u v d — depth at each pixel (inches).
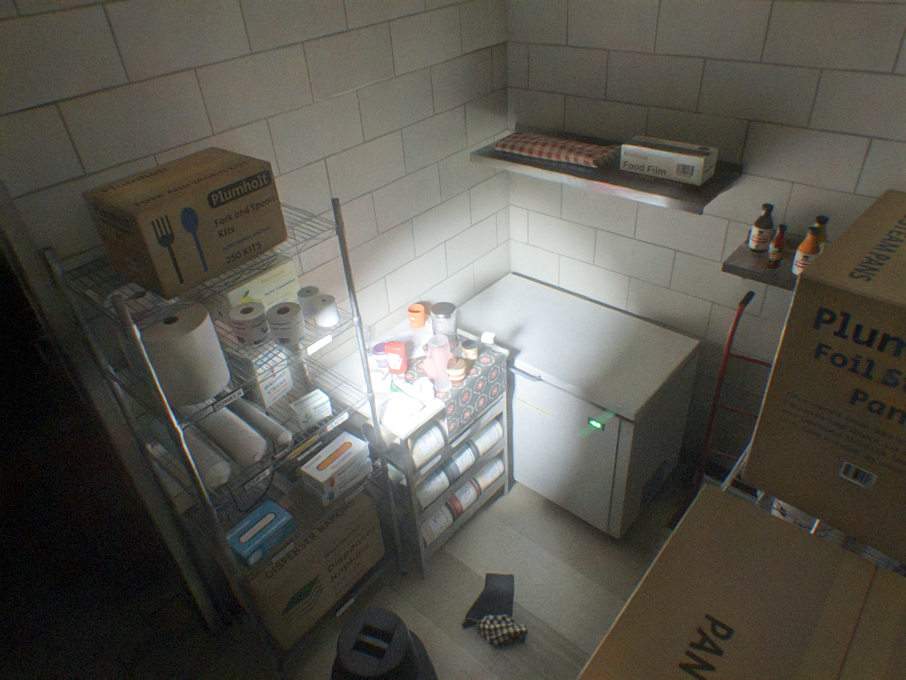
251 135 82.49
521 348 114.42
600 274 124.55
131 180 65.71
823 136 87.06
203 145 78.08
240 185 65.41
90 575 120.38
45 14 61.64
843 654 26.87
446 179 114.40
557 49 108.06
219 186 63.55
